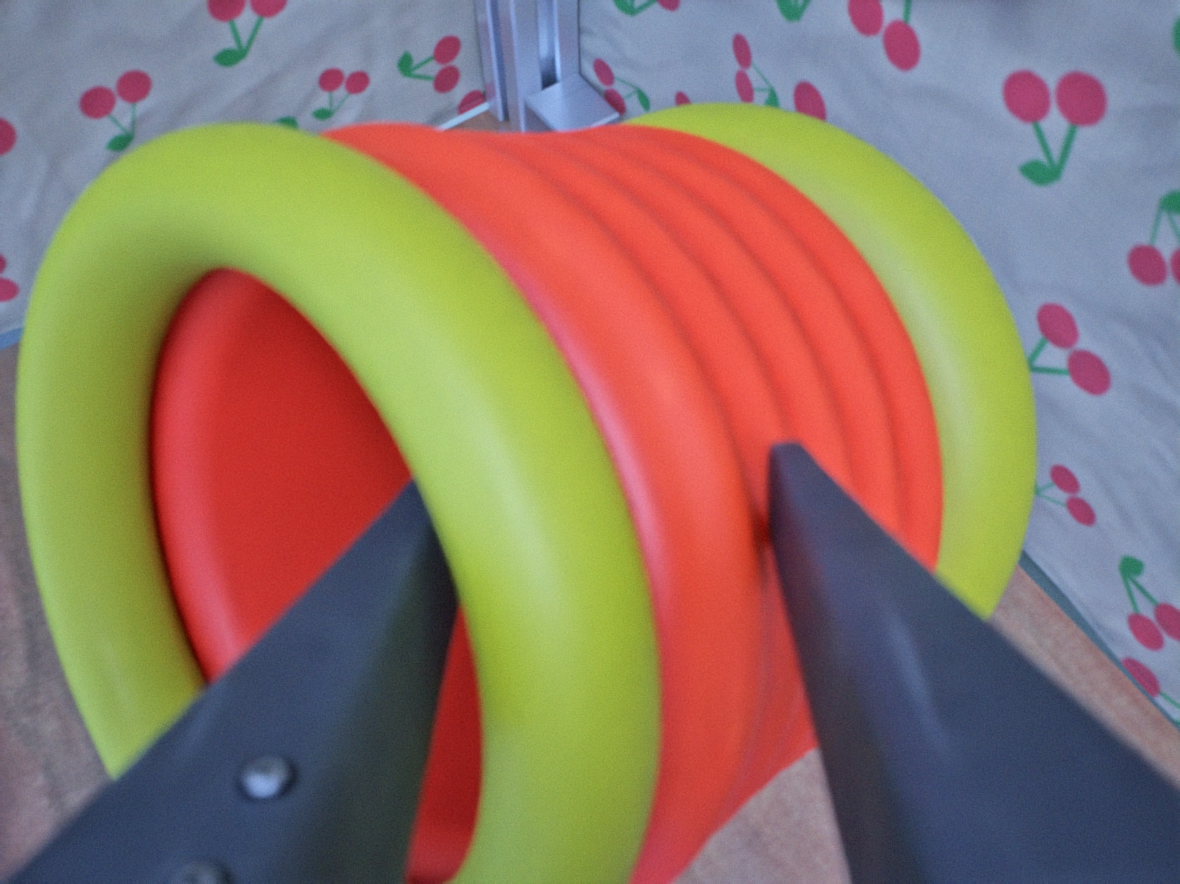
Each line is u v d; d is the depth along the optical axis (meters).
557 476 0.089
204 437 0.163
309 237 0.095
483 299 0.093
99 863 0.057
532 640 0.089
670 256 0.119
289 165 0.099
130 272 0.123
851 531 0.089
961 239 0.166
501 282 0.096
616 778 0.093
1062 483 0.400
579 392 0.097
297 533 0.181
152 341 0.143
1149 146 0.289
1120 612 0.407
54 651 0.426
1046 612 0.432
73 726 0.410
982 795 0.057
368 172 0.100
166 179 0.108
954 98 0.339
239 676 0.074
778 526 0.105
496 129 0.575
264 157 0.101
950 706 0.065
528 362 0.092
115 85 0.443
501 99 0.562
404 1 0.499
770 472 0.109
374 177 0.099
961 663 0.069
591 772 0.092
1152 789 0.056
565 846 0.094
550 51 0.531
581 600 0.089
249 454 0.171
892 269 0.162
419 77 0.541
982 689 0.066
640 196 0.132
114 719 0.153
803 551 0.090
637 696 0.094
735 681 0.109
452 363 0.089
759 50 0.419
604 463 0.094
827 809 0.393
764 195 0.150
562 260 0.108
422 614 0.091
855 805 0.070
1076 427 0.376
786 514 0.099
